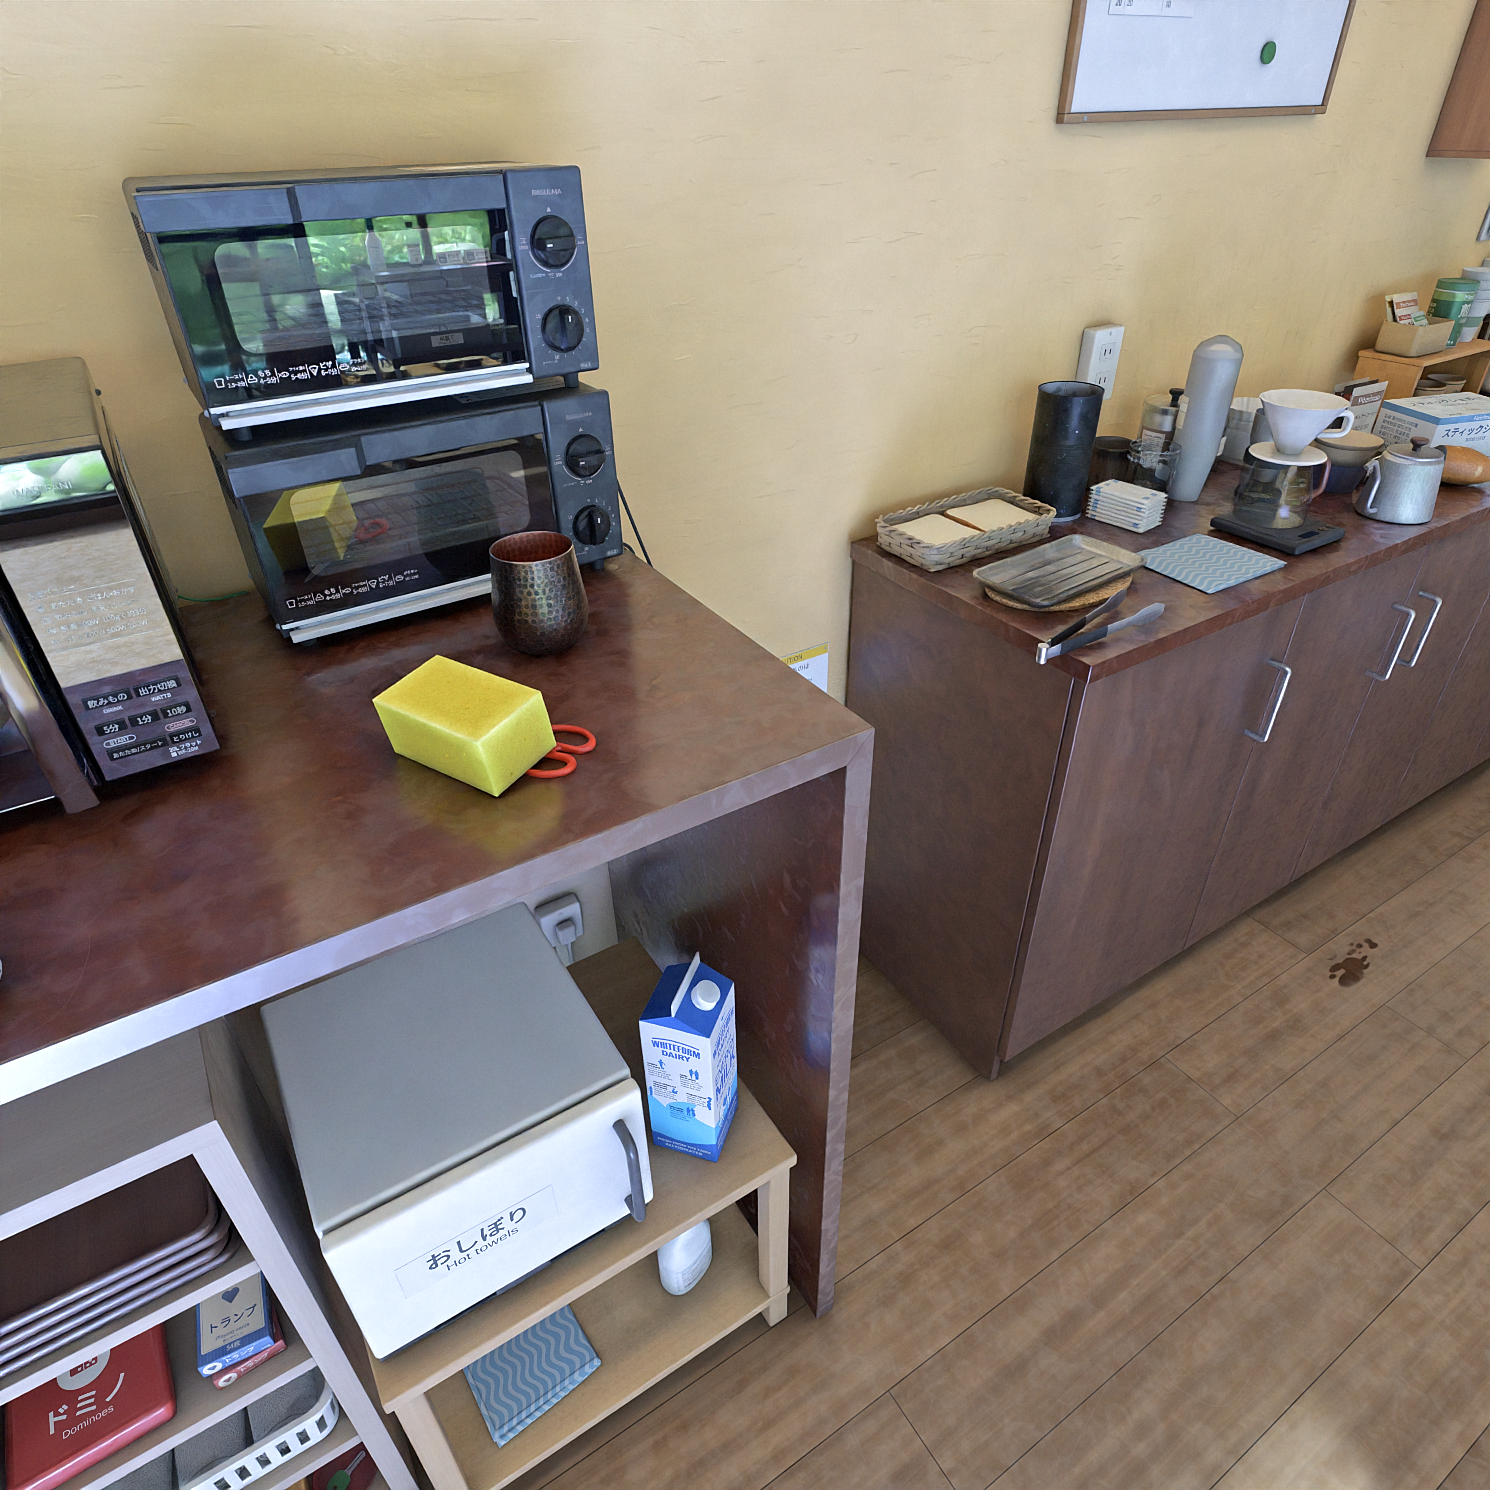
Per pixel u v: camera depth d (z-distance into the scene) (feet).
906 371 4.663
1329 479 5.350
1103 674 3.882
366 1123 2.905
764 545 4.699
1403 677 5.786
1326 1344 4.295
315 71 2.907
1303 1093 5.374
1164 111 4.694
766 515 4.619
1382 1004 5.889
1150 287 5.302
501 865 2.166
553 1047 3.128
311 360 2.718
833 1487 3.882
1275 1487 3.858
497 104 3.204
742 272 3.960
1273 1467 3.914
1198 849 5.343
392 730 2.482
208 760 2.539
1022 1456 3.960
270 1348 3.099
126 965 1.930
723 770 2.461
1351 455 5.222
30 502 1.993
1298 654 4.849
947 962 5.456
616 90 3.380
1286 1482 3.871
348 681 2.879
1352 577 4.765
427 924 2.106
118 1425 2.875
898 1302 4.475
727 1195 3.558
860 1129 5.231
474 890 2.132
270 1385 3.078
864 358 4.493
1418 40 5.529
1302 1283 4.516
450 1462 3.417
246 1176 2.596
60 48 2.593
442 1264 2.873
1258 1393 4.137
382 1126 2.896
